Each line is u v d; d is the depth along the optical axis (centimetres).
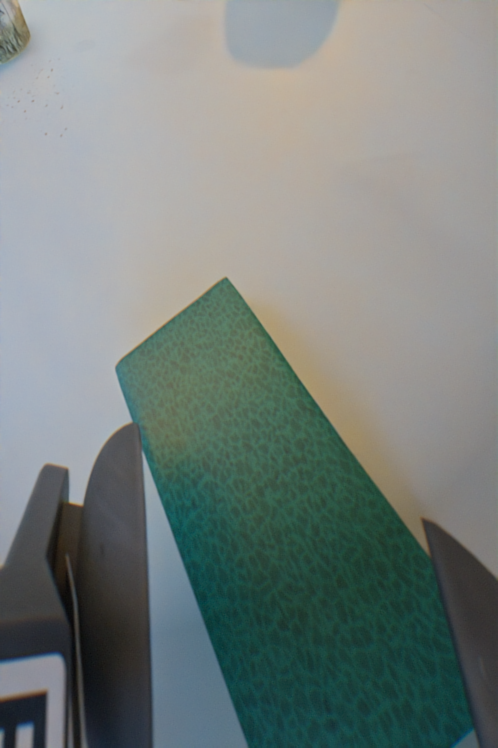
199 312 11.7
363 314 11.5
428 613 6.7
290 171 15.7
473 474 8.7
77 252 17.9
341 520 7.8
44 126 26.3
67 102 27.0
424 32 17.2
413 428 9.5
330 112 16.7
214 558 8.2
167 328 11.8
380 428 9.8
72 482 12.0
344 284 12.2
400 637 6.6
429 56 16.3
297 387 9.5
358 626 6.9
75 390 13.8
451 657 6.3
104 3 35.4
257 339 10.5
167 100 22.2
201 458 9.4
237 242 14.7
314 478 8.3
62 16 38.0
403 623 6.7
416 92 15.4
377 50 17.7
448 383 9.8
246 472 8.9
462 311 10.5
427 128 14.3
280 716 6.7
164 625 9.3
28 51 36.1
